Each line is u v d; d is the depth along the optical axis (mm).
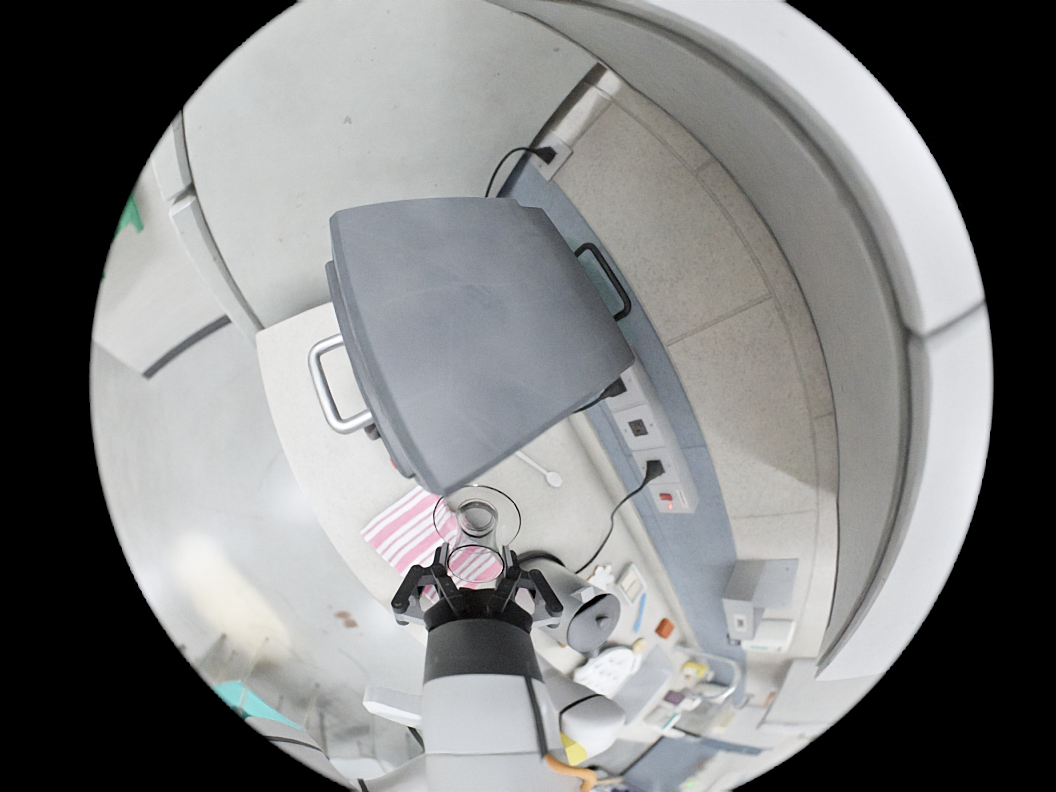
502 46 129
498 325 161
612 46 77
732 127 76
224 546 386
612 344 236
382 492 371
